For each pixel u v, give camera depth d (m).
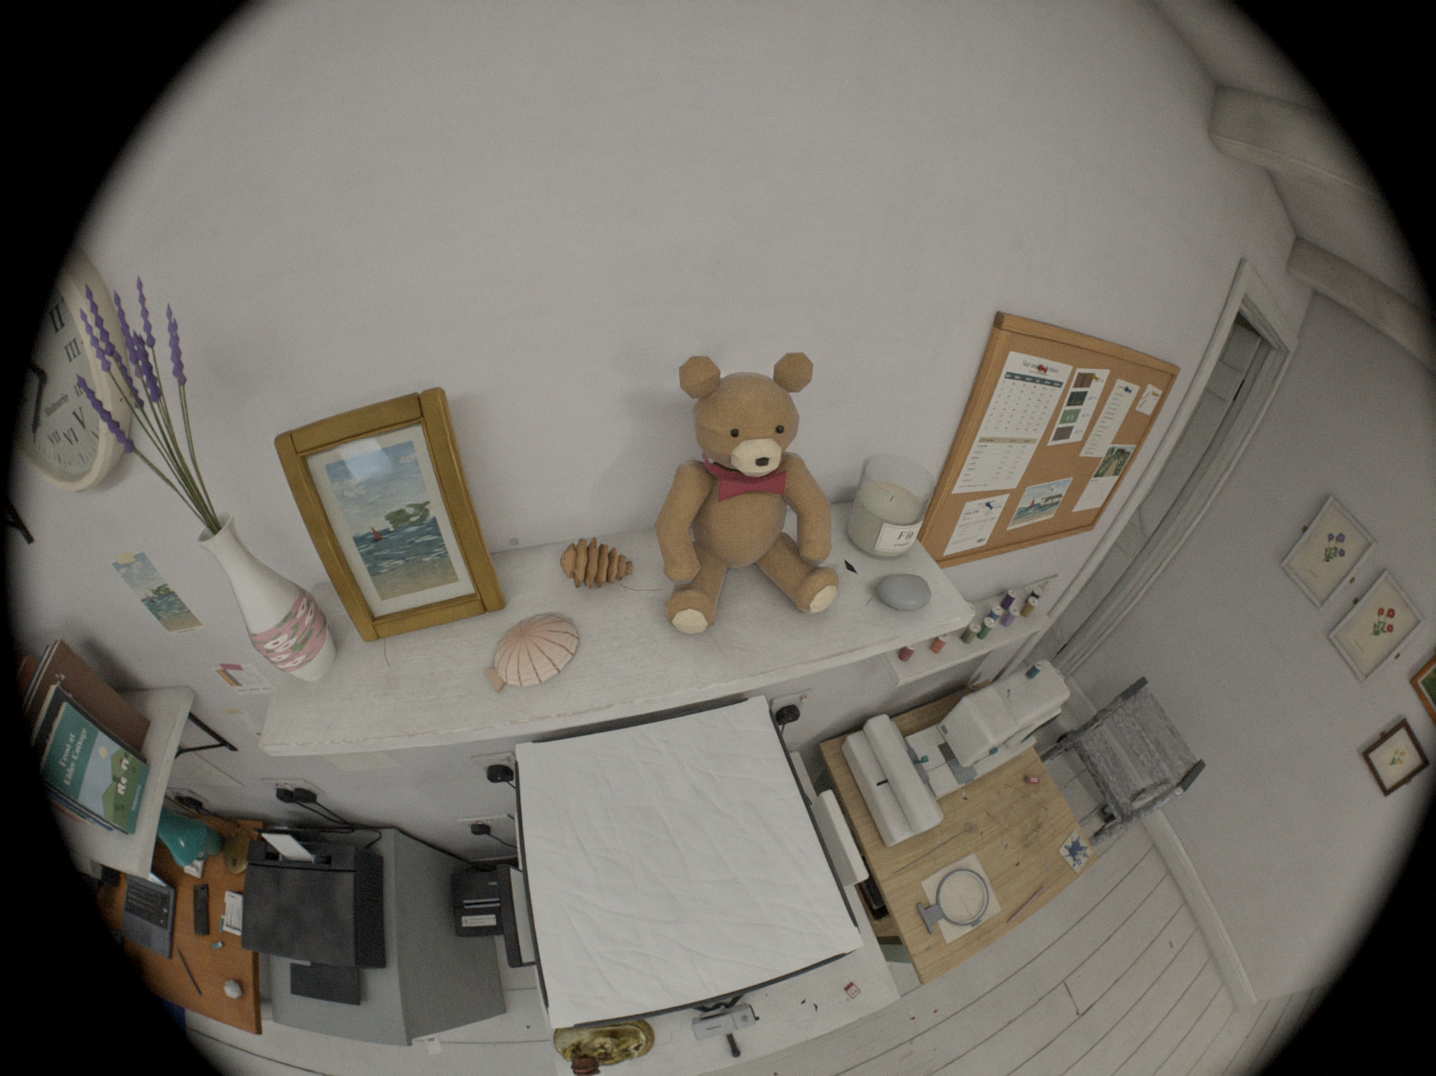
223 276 0.156
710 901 0.484
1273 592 0.922
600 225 0.262
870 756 0.980
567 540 0.445
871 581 0.434
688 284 0.313
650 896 0.482
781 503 0.376
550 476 0.390
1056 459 0.604
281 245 0.171
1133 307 0.443
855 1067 0.853
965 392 0.471
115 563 0.205
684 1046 0.541
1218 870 0.975
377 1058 0.599
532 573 0.406
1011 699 0.868
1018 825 0.901
